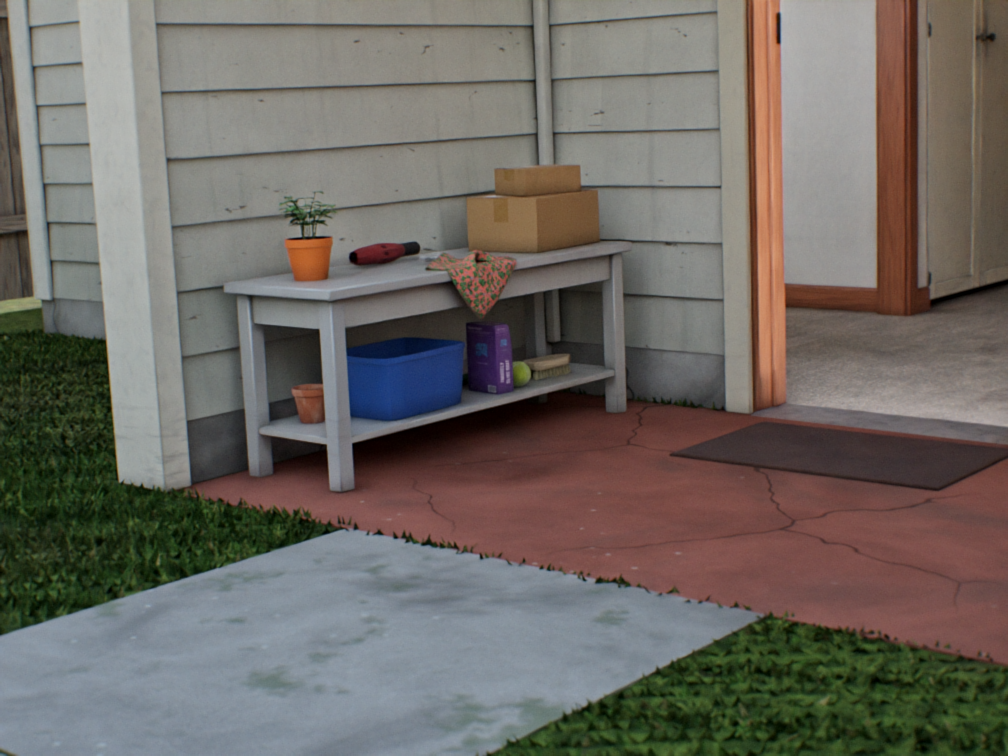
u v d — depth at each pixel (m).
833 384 4.635
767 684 2.350
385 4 4.099
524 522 3.284
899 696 2.283
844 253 6.110
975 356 4.994
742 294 4.220
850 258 6.097
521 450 3.952
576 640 2.563
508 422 4.297
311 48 3.929
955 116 6.101
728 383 4.293
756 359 4.252
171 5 3.603
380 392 3.756
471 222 4.204
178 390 3.675
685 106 4.279
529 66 4.536
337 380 3.561
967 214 6.243
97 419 4.558
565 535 3.175
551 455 3.883
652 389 4.495
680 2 4.236
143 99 3.541
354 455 3.977
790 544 3.045
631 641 2.547
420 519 3.344
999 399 4.317
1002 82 6.385
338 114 4.011
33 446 4.248
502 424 4.275
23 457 4.133
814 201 6.160
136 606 2.839
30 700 2.404
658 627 2.608
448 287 3.825
